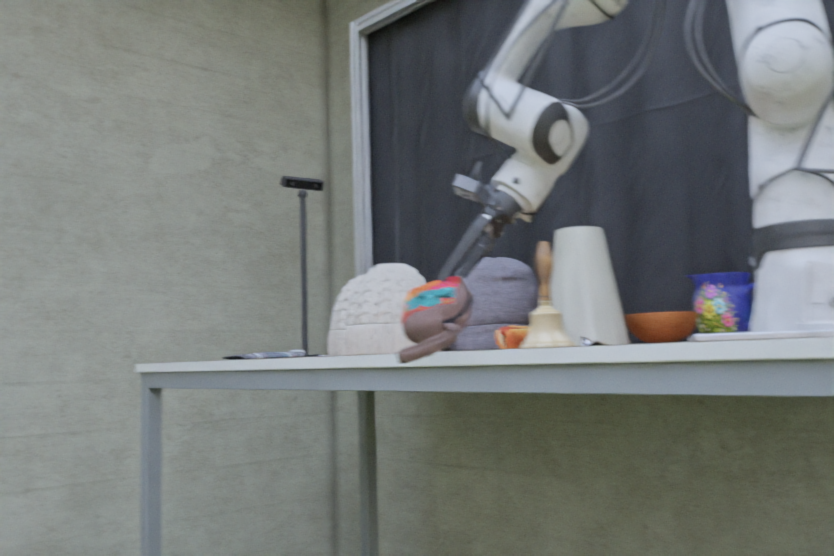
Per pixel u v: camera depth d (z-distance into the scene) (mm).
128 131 2638
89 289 2505
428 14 2351
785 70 986
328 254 3128
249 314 2871
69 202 2489
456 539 2565
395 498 2788
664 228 1757
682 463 2007
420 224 2346
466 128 2212
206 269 2777
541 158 1317
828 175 1034
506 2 2131
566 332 1277
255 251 2913
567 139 1316
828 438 1757
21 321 2364
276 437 2896
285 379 1511
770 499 1843
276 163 3009
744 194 1613
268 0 3056
